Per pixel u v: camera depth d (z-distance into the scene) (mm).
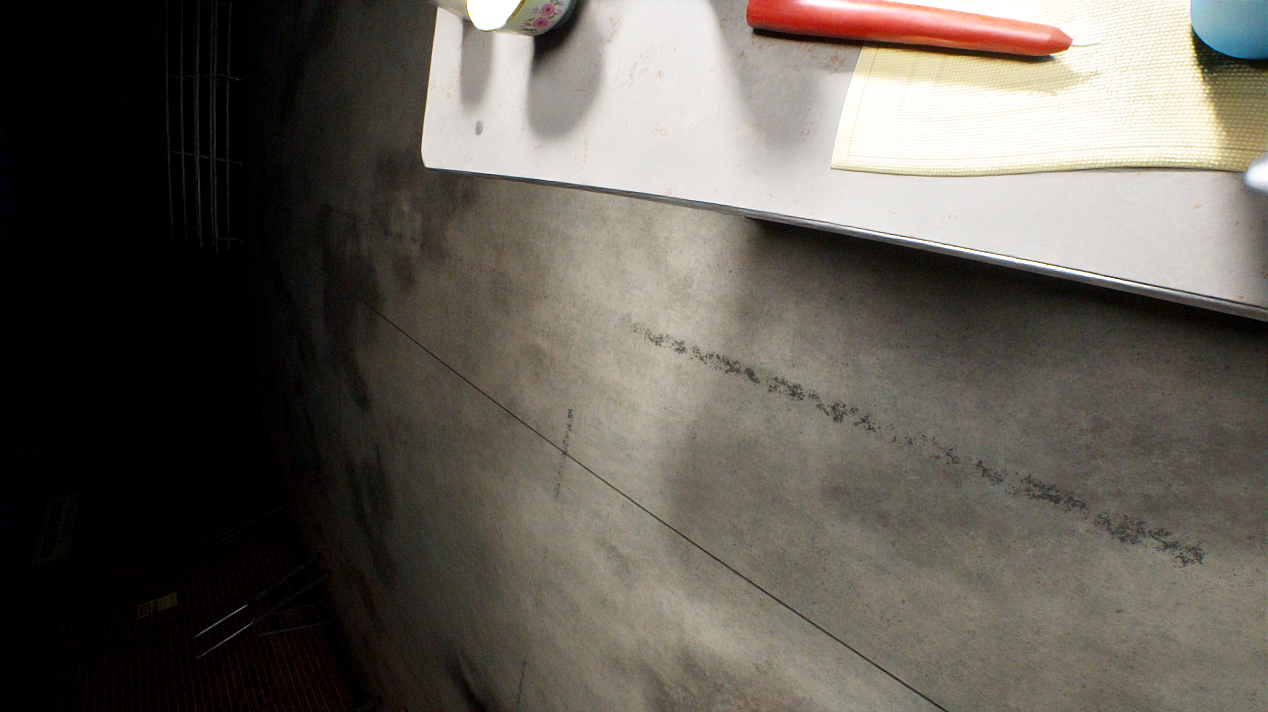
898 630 819
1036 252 160
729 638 1098
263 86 4915
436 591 2382
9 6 5143
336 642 4433
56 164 6077
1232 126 119
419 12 1979
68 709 3154
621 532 1336
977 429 716
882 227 199
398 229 2274
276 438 5874
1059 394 635
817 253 885
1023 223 162
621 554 1344
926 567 782
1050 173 154
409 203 2160
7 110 5465
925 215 186
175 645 3927
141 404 7588
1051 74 150
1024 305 659
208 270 8196
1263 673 480
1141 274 139
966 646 738
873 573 849
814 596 937
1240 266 121
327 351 3453
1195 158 126
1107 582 600
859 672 875
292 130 3889
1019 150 160
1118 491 589
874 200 200
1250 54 110
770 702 1026
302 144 3636
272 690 3805
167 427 7027
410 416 2360
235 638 4173
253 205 5801
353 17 2611
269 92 4651
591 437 1390
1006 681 695
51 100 5800
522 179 381
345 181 2845
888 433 818
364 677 3923
